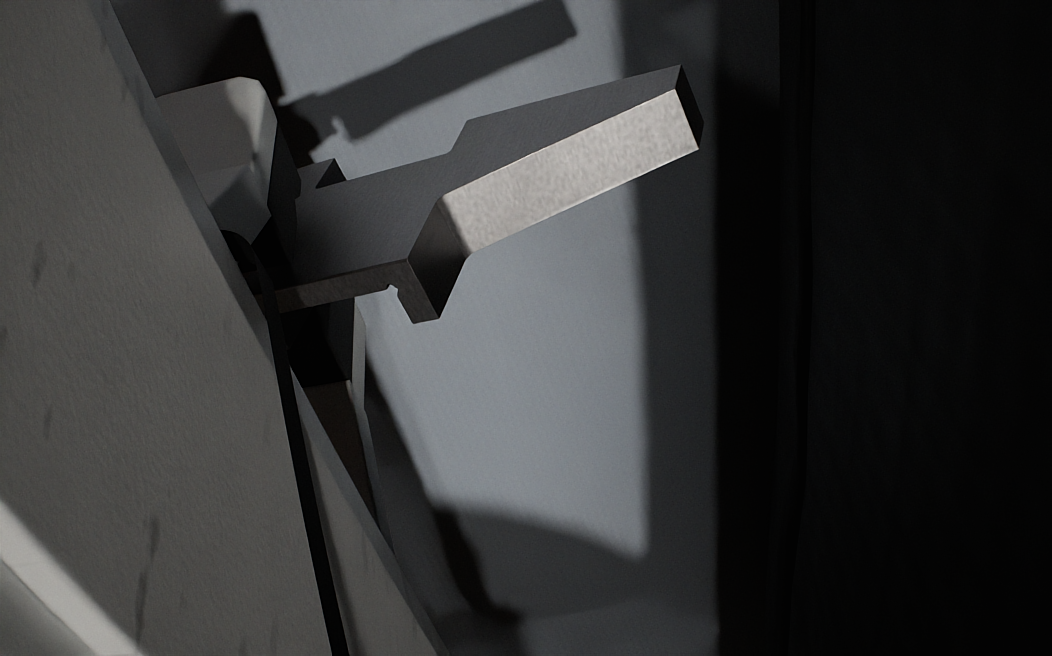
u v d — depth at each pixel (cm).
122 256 7.0
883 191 13.2
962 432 11.5
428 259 13.1
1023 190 9.5
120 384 6.7
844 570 17.1
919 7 11.2
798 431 19.7
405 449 23.5
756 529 25.6
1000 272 10.2
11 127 5.8
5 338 5.5
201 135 13.3
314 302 13.4
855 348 15.4
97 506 6.2
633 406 23.5
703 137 20.6
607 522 25.0
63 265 6.2
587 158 13.6
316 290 13.3
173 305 7.7
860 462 15.7
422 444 23.4
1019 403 10.1
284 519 9.2
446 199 13.6
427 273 13.1
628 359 22.9
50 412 5.8
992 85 9.8
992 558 11.1
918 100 11.7
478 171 13.7
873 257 13.9
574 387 23.1
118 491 6.5
